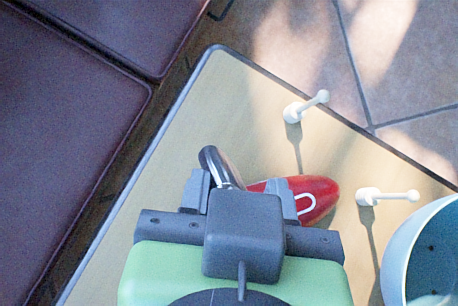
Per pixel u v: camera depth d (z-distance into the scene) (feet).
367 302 1.842
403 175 1.924
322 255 0.722
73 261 3.911
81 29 2.713
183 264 0.669
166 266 0.662
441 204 1.504
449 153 4.591
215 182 0.938
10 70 2.607
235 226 0.642
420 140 4.554
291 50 4.429
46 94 2.616
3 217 2.510
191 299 0.605
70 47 2.687
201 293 0.607
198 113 1.808
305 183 1.740
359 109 4.482
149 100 2.737
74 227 2.600
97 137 2.642
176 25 2.777
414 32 4.665
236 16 4.372
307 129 1.875
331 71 4.474
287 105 1.871
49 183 2.559
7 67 2.606
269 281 0.650
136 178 1.744
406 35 4.647
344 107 4.458
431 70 4.653
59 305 1.655
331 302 0.640
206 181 0.899
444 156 4.579
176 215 0.764
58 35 2.691
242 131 1.830
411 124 4.556
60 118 2.610
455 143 4.614
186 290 0.633
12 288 2.485
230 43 4.335
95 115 2.655
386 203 1.898
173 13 2.772
